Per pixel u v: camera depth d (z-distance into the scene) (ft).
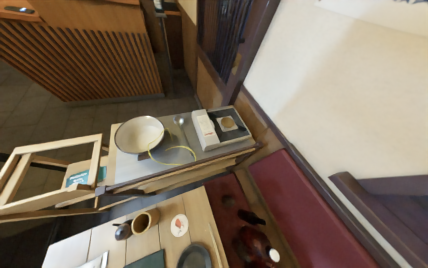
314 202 1.515
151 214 1.466
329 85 1.232
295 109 1.599
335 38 1.133
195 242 1.647
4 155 2.231
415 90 0.862
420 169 0.915
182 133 2.178
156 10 3.661
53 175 3.856
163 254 1.528
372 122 1.042
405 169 0.964
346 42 1.079
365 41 0.993
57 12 3.221
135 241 1.588
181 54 7.412
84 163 2.578
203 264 1.523
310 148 1.537
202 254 1.567
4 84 5.599
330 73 1.207
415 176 0.922
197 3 3.464
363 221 1.257
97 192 1.433
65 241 1.534
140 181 1.608
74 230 3.224
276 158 1.925
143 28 3.893
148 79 5.358
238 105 2.879
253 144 2.279
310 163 1.583
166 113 5.827
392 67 0.914
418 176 0.912
